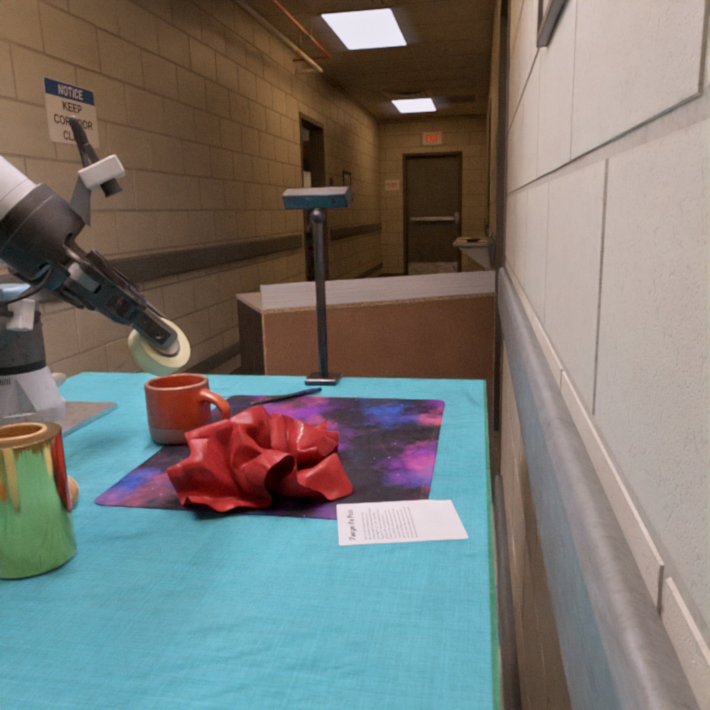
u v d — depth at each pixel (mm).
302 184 6422
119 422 1024
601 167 483
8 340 950
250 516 692
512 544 1582
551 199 820
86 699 435
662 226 320
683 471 283
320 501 720
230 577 576
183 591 557
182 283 3866
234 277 4686
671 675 268
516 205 1614
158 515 700
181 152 3829
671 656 283
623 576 336
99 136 3005
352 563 594
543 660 857
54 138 2681
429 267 11680
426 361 2447
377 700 426
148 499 737
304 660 467
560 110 742
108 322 3098
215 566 595
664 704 248
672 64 308
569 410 636
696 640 263
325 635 494
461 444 886
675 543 293
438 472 794
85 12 2886
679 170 294
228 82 4525
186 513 703
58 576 586
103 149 3038
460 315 2457
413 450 865
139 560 609
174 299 3768
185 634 499
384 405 1069
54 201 564
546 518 560
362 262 9805
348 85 8087
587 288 538
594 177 512
